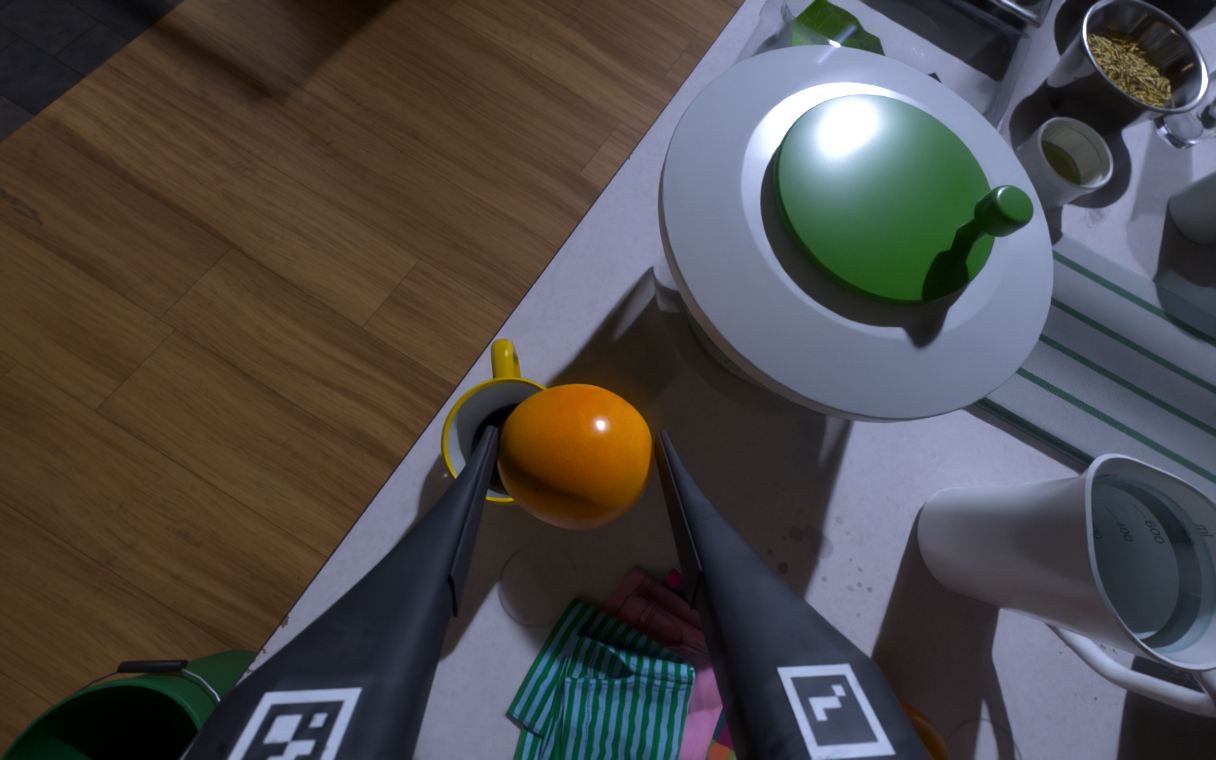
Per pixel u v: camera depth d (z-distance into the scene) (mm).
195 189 1144
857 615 386
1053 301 482
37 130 1127
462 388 387
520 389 315
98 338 1036
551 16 1414
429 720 329
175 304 1075
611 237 438
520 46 1372
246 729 85
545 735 332
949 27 566
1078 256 503
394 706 93
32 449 970
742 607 120
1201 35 628
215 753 82
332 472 1035
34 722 668
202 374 1047
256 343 1078
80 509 956
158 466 993
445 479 368
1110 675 333
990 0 532
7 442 967
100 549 944
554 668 343
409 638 105
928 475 424
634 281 431
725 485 397
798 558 391
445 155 1256
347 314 1121
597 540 373
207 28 1251
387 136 1246
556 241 1240
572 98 1354
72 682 889
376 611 109
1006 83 557
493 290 1184
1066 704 392
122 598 930
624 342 415
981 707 382
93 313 1047
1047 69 572
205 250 1112
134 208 1113
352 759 83
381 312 1133
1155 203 543
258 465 1019
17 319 1023
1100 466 278
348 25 1311
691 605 138
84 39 1197
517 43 1374
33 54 1170
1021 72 564
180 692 706
